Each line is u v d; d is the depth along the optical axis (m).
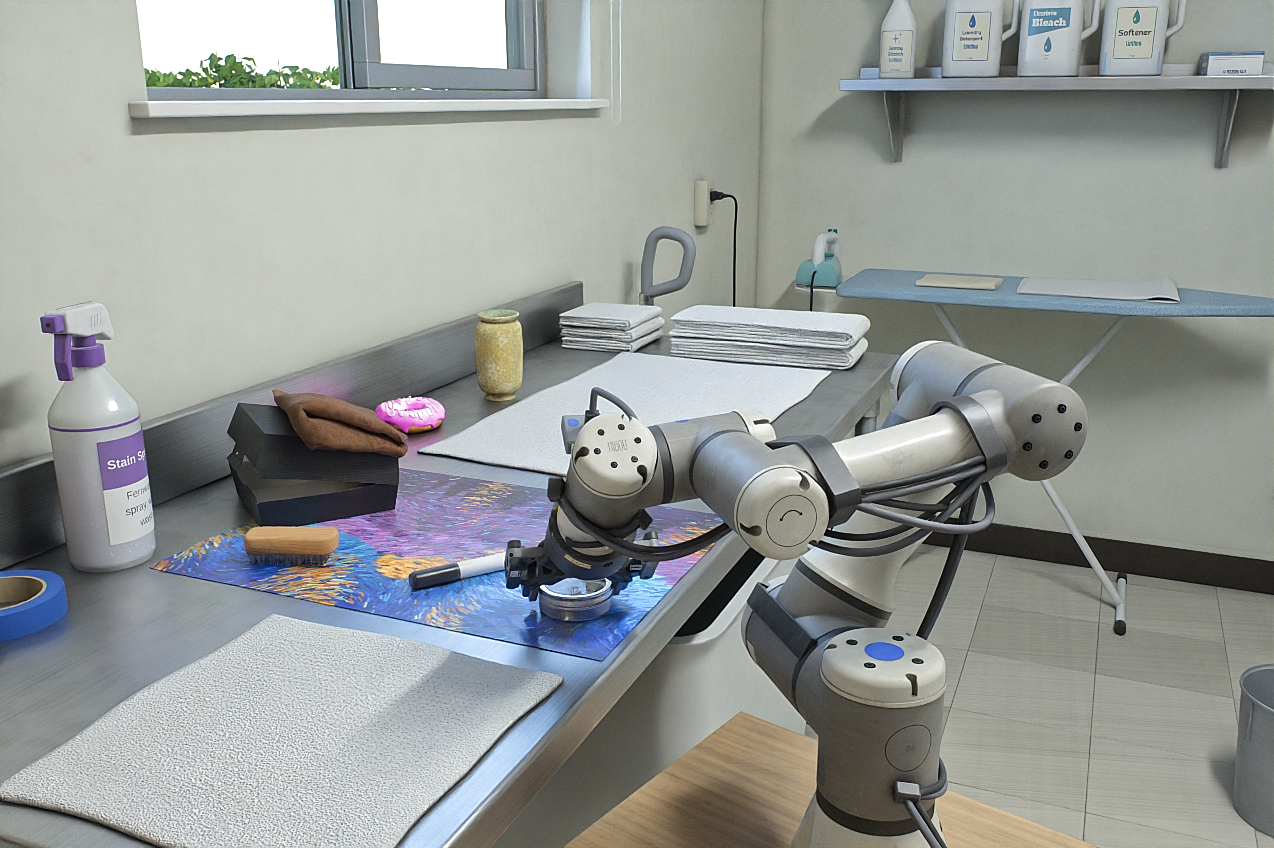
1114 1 2.834
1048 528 3.431
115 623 1.050
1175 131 3.030
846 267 3.475
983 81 2.945
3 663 0.976
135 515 1.167
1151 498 3.291
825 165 3.422
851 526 0.926
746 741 1.090
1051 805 2.265
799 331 2.026
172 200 1.358
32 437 1.214
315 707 0.897
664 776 1.034
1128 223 3.132
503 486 1.416
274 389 1.393
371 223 1.722
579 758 1.521
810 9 3.325
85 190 1.243
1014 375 0.841
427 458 1.530
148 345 1.347
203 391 1.438
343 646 0.995
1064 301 2.829
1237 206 3.017
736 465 0.792
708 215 3.013
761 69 3.414
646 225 2.718
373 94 1.862
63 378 1.103
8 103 1.147
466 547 1.222
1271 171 2.966
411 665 0.962
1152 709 2.619
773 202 3.515
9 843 0.747
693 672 1.430
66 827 0.756
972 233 3.303
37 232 1.193
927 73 3.228
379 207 1.736
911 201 3.349
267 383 1.523
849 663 0.814
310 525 1.288
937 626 3.033
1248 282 3.052
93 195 1.253
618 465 0.825
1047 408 0.809
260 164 1.489
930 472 0.782
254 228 1.491
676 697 1.436
